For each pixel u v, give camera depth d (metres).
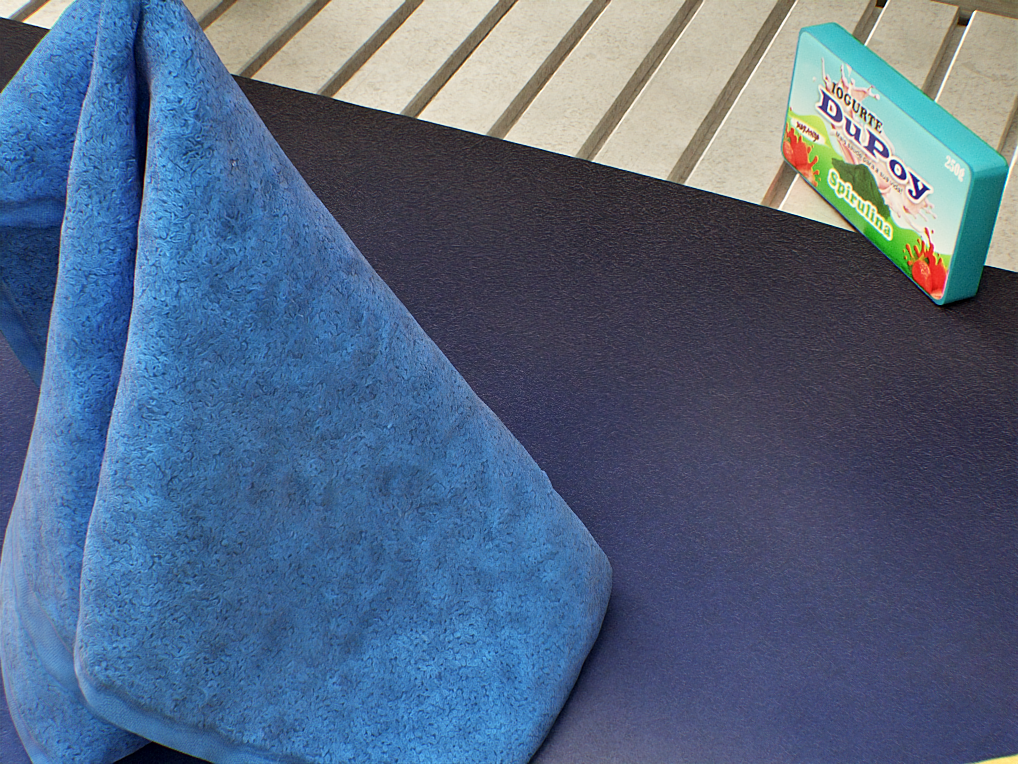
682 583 0.672
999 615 0.662
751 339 0.785
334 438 0.539
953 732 0.619
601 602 0.630
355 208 0.856
